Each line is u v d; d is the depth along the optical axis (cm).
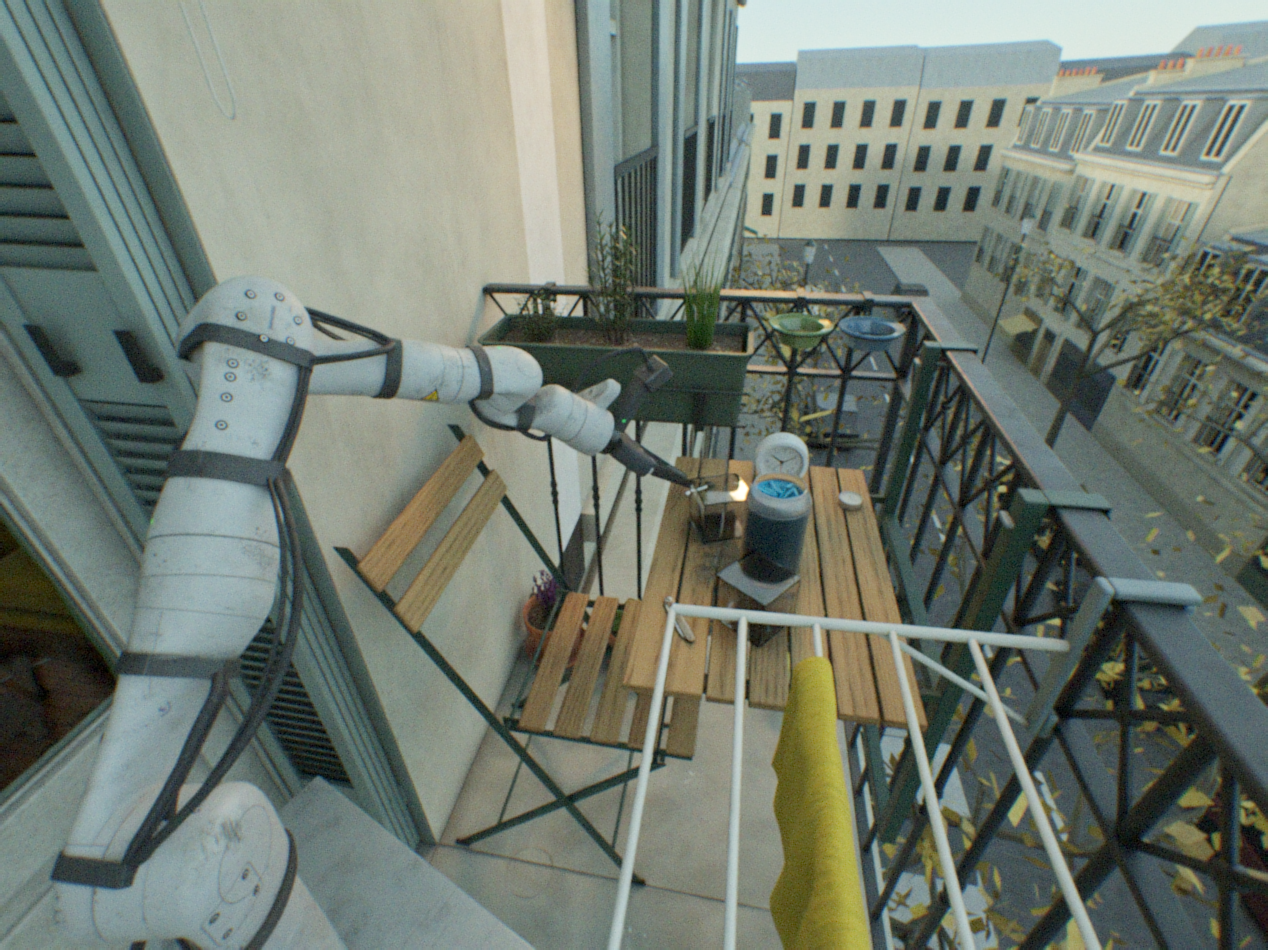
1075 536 52.9
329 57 75.8
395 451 98.7
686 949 110.9
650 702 104.3
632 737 98.6
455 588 125.9
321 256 77.3
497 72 123.6
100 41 51.7
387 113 88.4
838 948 33.2
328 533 83.6
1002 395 76.9
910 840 90.7
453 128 107.9
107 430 69.5
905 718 68.3
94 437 69.1
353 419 86.9
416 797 116.9
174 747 45.4
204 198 60.2
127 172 55.9
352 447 87.3
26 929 74.3
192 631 43.7
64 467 72.2
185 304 62.6
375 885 66.5
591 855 125.1
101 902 38.0
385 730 105.0
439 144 103.6
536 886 120.3
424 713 116.6
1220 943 37.9
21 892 74.0
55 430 70.4
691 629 80.6
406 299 97.9
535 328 117.6
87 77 52.3
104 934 38.5
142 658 42.3
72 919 38.1
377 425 93.0
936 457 94.3
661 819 131.1
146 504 75.6
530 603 167.4
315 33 73.2
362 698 101.3
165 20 55.3
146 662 42.3
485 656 145.7
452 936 62.3
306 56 72.0
